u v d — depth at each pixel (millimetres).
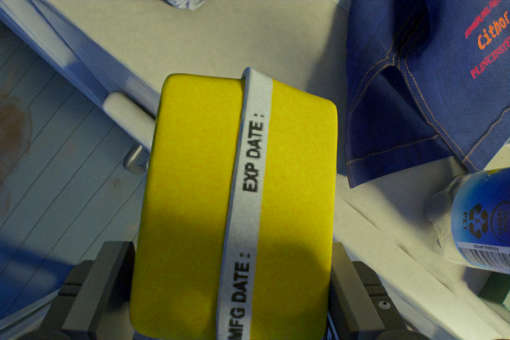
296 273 87
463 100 328
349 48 310
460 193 273
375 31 310
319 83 323
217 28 318
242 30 320
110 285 83
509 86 333
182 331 80
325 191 93
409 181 324
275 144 91
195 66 313
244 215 86
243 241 85
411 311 374
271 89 95
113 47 308
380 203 320
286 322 84
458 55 312
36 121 1177
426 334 470
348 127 292
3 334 547
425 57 295
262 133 91
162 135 88
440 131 325
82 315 74
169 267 82
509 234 212
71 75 631
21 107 1175
